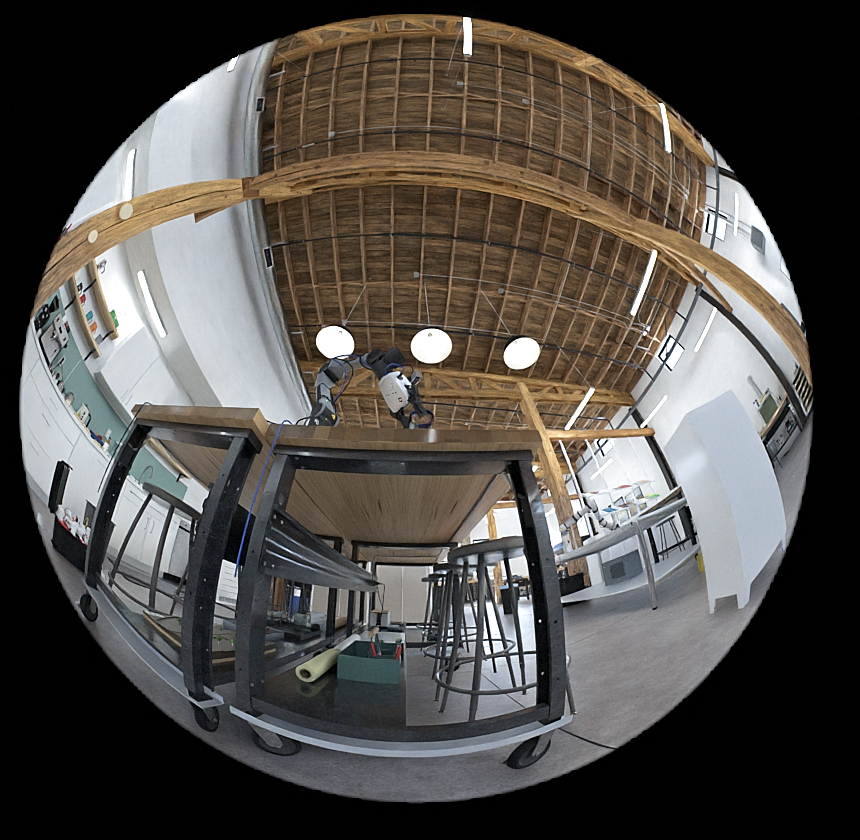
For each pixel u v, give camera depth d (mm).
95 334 764
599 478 7485
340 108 1878
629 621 749
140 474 1526
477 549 660
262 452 641
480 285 4597
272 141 2214
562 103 1131
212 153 1306
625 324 4502
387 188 3395
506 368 6285
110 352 1048
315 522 1161
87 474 541
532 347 2968
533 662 764
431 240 4184
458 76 1210
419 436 601
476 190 3294
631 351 5051
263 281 3702
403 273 4769
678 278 3081
